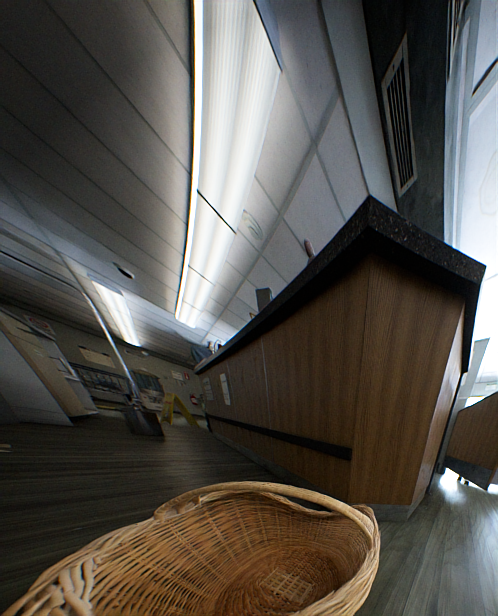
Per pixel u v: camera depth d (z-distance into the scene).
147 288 2.684
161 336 4.357
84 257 2.492
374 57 0.894
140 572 0.237
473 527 0.726
